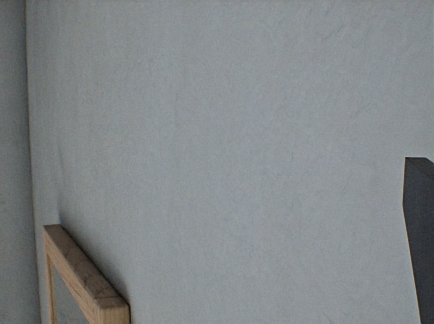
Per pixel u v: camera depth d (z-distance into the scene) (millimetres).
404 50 218
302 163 288
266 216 325
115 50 603
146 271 544
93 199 741
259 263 336
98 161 702
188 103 423
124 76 576
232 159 361
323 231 275
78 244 858
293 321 304
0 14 1348
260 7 318
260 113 325
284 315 312
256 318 343
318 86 272
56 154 1003
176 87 444
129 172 577
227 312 380
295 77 290
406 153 220
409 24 214
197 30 401
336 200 264
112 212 651
